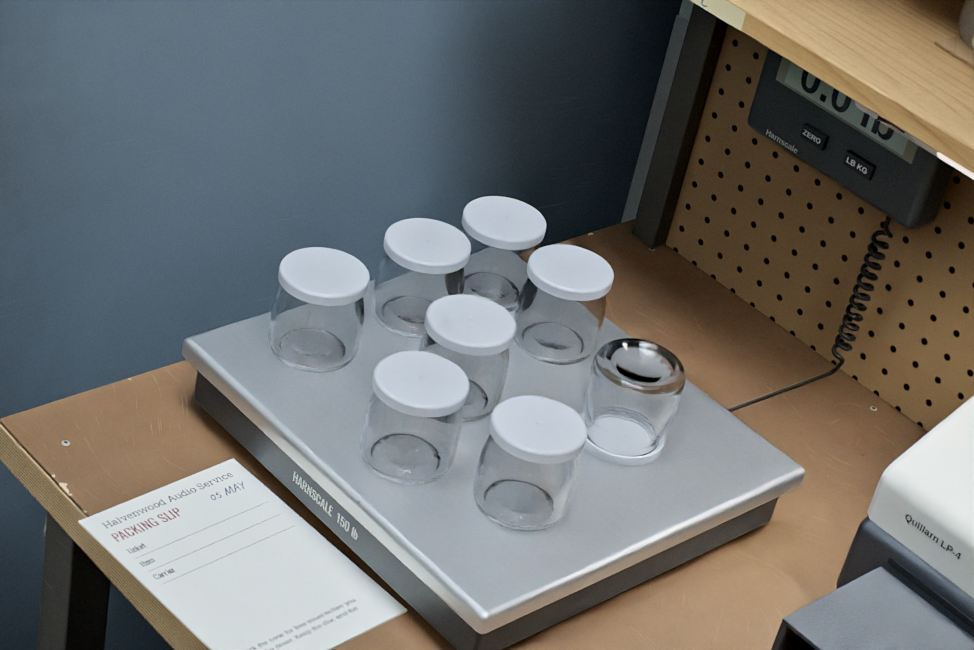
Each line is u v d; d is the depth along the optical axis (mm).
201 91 1634
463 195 1891
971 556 1392
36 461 1473
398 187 1834
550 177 1948
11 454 1501
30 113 1548
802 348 1786
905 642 1386
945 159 1345
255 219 1754
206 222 1723
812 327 1779
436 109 1803
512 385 1536
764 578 1510
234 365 1493
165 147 1647
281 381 1487
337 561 1436
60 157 1590
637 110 1964
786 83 1650
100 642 1627
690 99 1790
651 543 1412
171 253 1720
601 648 1413
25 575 1851
